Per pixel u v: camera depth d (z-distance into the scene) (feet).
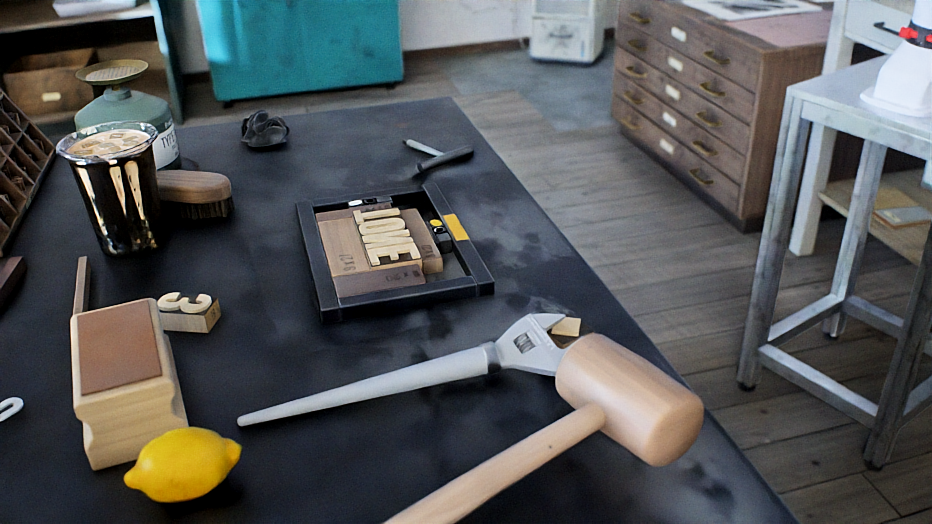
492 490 1.760
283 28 12.455
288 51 12.638
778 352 6.365
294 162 3.543
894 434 5.693
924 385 5.943
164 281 2.722
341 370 2.274
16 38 13.017
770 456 6.039
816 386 6.052
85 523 1.825
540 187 10.138
